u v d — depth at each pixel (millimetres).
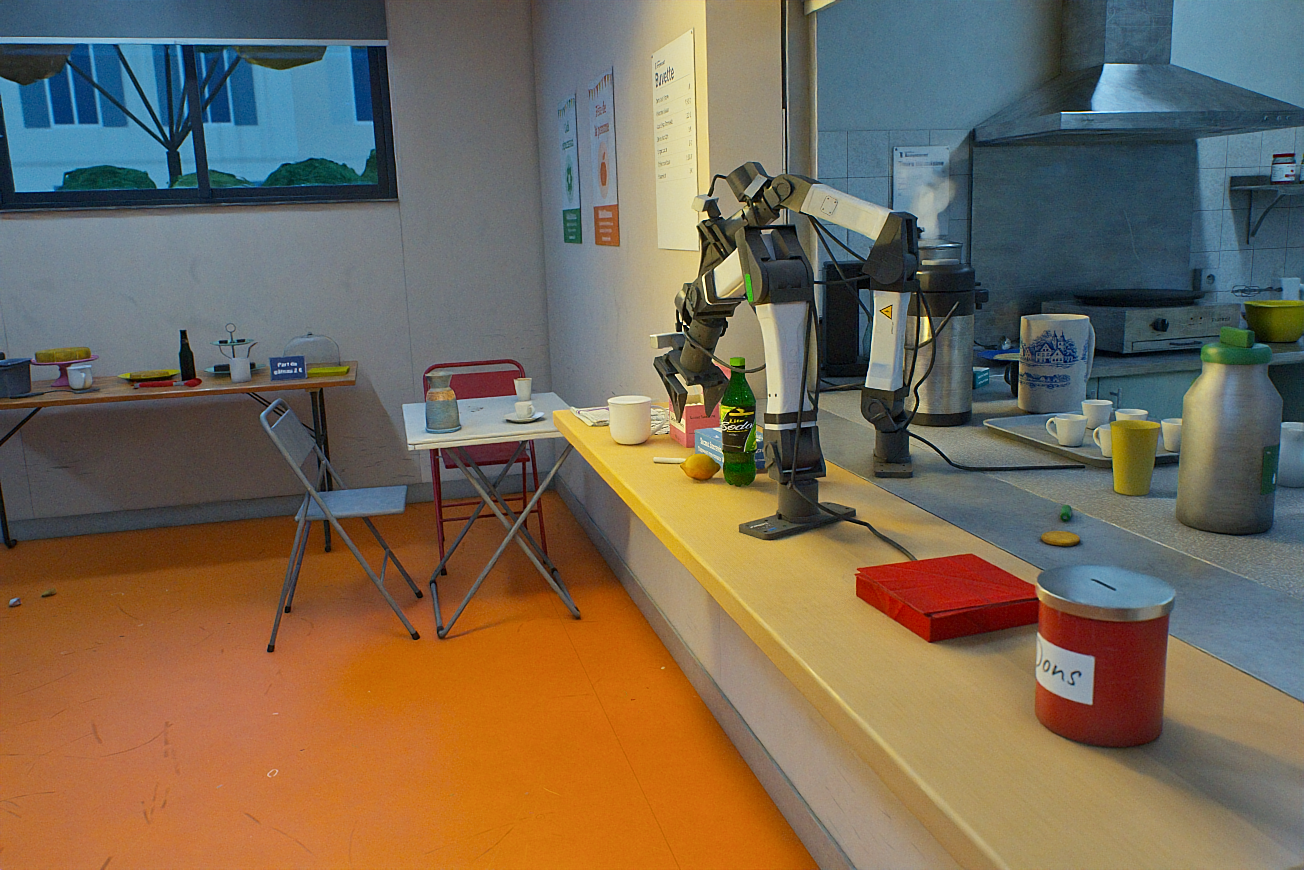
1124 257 3784
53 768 2815
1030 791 868
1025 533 1556
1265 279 3973
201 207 4919
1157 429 1710
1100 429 1978
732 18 2594
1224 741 938
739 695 2762
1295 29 3817
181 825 2520
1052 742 946
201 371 4951
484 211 5248
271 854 2390
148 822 2538
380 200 5095
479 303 5324
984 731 971
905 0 3424
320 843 2426
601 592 4006
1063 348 2385
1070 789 869
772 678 2498
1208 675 1069
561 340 5061
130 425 5013
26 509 4964
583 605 3877
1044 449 2082
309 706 3129
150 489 5088
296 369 4569
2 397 4324
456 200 5205
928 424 2350
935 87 3505
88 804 2629
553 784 2646
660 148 3051
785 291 1593
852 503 1750
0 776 2782
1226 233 3891
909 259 1911
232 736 2959
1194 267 3883
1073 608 921
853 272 3037
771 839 2379
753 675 2635
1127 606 905
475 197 5225
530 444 4508
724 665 2872
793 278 1600
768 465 1623
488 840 2414
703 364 1933
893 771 935
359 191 5209
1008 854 785
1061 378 2398
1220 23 3734
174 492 5118
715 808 2512
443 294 5271
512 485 5527
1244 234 3912
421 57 5044
